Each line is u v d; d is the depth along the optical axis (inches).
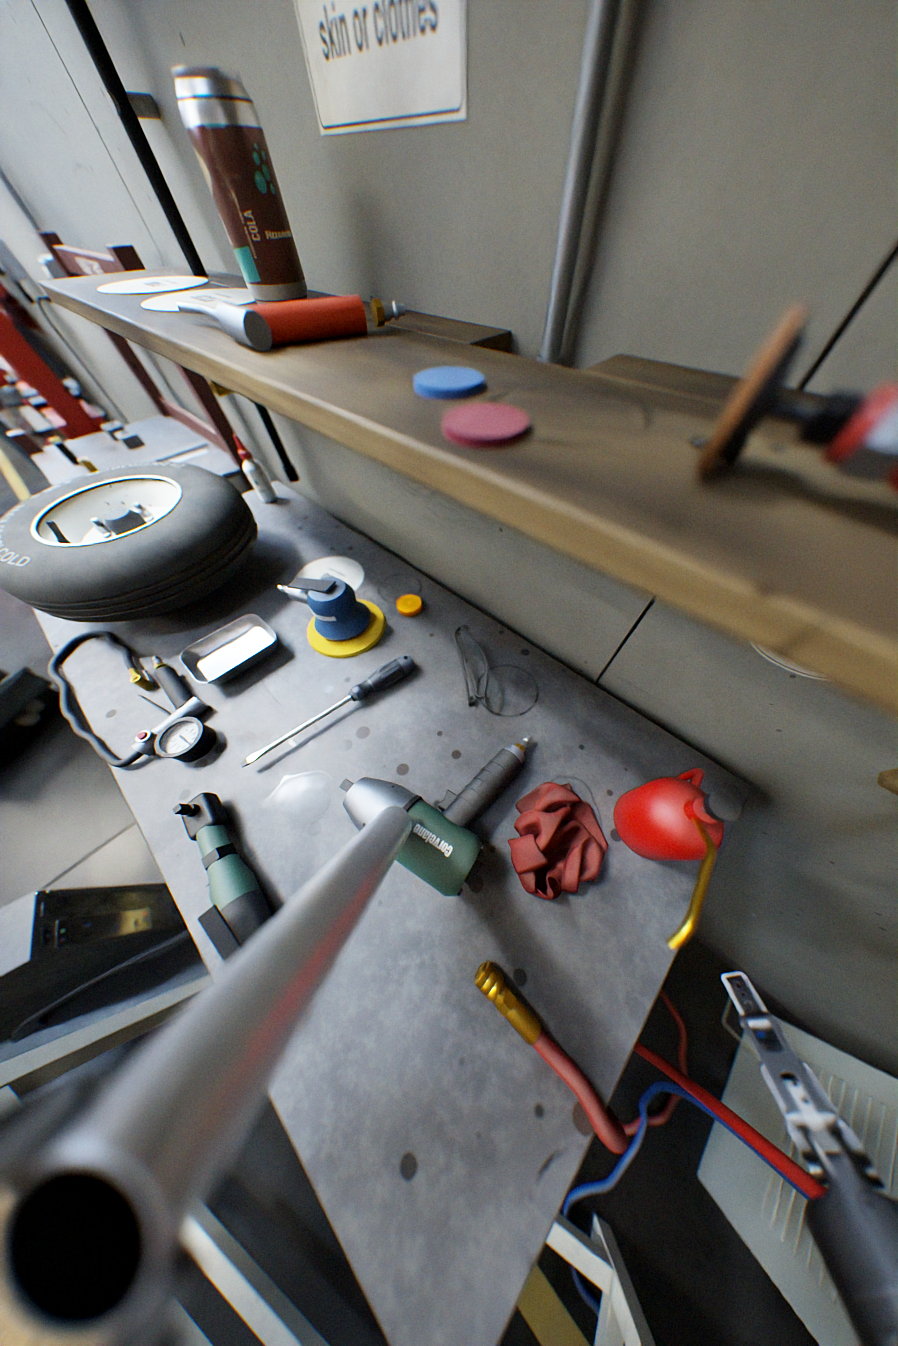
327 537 28.25
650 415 7.30
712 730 17.20
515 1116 10.65
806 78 5.86
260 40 11.07
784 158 6.45
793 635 4.24
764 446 6.40
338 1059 11.38
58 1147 2.64
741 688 14.50
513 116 8.42
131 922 33.68
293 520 29.73
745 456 6.18
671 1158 31.20
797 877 20.21
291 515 30.19
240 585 24.95
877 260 6.47
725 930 33.11
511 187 9.27
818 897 20.09
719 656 14.22
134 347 40.73
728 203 7.16
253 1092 3.56
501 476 5.85
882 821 14.04
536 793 15.85
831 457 4.59
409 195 11.04
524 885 13.51
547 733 18.03
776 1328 26.54
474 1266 9.18
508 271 10.55
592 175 8.17
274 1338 23.70
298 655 21.18
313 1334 24.30
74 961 29.87
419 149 10.09
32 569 17.28
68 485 21.81
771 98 6.17
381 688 19.21
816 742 13.76
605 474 5.85
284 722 18.55
